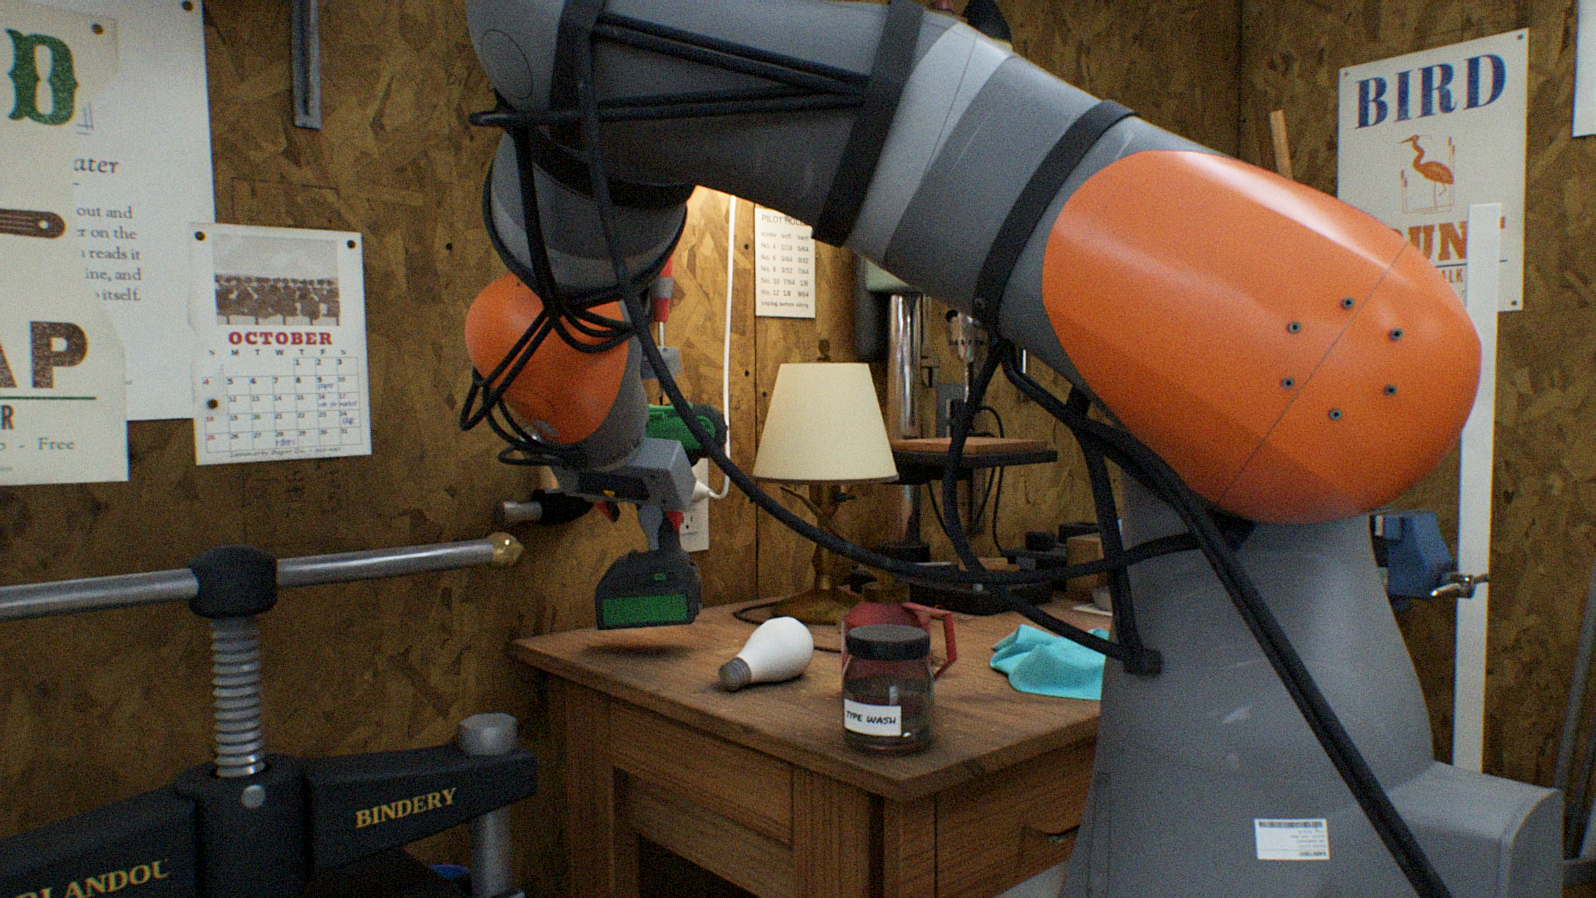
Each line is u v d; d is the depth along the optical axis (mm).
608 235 554
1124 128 569
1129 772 610
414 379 1189
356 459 1154
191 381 1050
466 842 1250
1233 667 585
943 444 1418
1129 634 604
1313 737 558
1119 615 611
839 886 923
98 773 1016
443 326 1208
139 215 1016
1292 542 635
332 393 1134
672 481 1095
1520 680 1938
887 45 580
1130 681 622
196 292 1050
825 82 567
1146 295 532
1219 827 569
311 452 1123
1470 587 1308
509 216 785
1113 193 548
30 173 963
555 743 1318
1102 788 635
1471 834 526
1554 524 1891
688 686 1074
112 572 1016
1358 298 500
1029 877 978
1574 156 1847
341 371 1139
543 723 1306
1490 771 1979
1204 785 574
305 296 1113
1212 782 572
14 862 705
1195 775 577
